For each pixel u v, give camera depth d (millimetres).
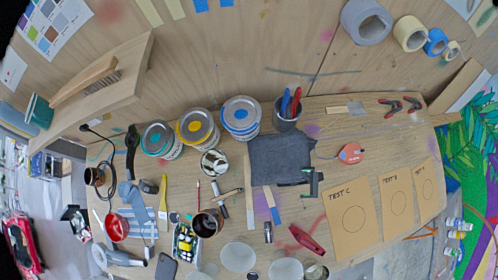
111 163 566
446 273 534
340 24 304
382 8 193
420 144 590
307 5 255
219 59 383
